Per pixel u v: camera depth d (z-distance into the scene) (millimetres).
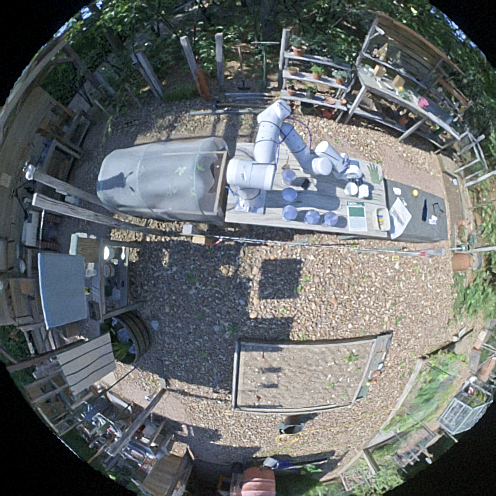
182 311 1796
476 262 1424
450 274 1759
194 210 1217
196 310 1791
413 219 1273
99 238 1127
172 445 1259
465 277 1699
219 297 1815
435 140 1753
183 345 1739
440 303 1715
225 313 1793
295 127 2050
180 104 2155
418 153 2006
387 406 1492
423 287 1759
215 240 1834
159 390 1619
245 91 2124
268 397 1555
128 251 1593
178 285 1834
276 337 1749
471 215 1757
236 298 1796
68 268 636
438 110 1319
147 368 1665
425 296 1739
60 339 1644
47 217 1539
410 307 1740
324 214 1123
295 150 928
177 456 1277
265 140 720
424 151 2019
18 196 790
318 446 1410
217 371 1698
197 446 1415
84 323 1745
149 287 1831
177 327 1764
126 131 2117
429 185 1932
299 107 2102
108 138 2136
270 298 1809
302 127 2047
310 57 1374
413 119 1796
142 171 1232
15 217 848
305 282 1823
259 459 1326
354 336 1722
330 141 2007
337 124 2058
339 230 1109
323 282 1807
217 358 1722
